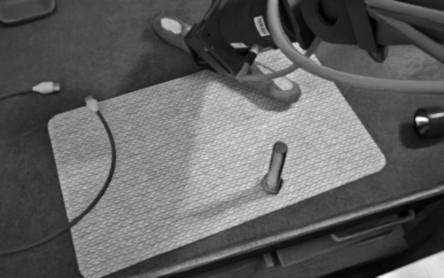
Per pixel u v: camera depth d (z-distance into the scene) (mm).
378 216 515
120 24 648
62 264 456
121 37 634
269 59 606
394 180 508
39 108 565
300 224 481
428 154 527
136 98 570
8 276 450
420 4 277
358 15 313
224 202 491
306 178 507
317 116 554
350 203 493
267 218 483
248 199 492
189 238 468
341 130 542
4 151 530
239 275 969
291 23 415
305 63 251
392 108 564
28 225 479
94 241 466
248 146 530
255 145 531
